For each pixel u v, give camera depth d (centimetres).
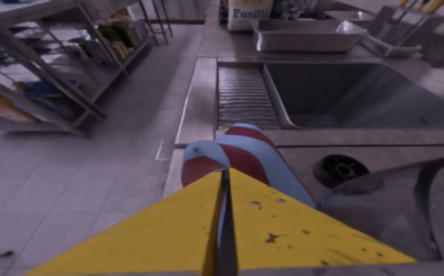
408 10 40.7
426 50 46.6
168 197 5.1
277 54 45.6
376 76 45.0
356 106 52.0
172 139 130.3
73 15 128.2
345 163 20.2
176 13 346.9
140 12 342.4
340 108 58.9
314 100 56.6
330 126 57.9
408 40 41.3
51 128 111.5
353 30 46.3
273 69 44.0
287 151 22.0
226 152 12.7
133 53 195.0
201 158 11.9
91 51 163.0
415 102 36.1
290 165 20.5
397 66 41.5
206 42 51.5
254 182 6.8
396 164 20.9
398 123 39.6
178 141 22.9
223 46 49.3
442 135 24.6
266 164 13.0
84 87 141.3
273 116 29.7
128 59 183.0
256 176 11.9
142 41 224.6
